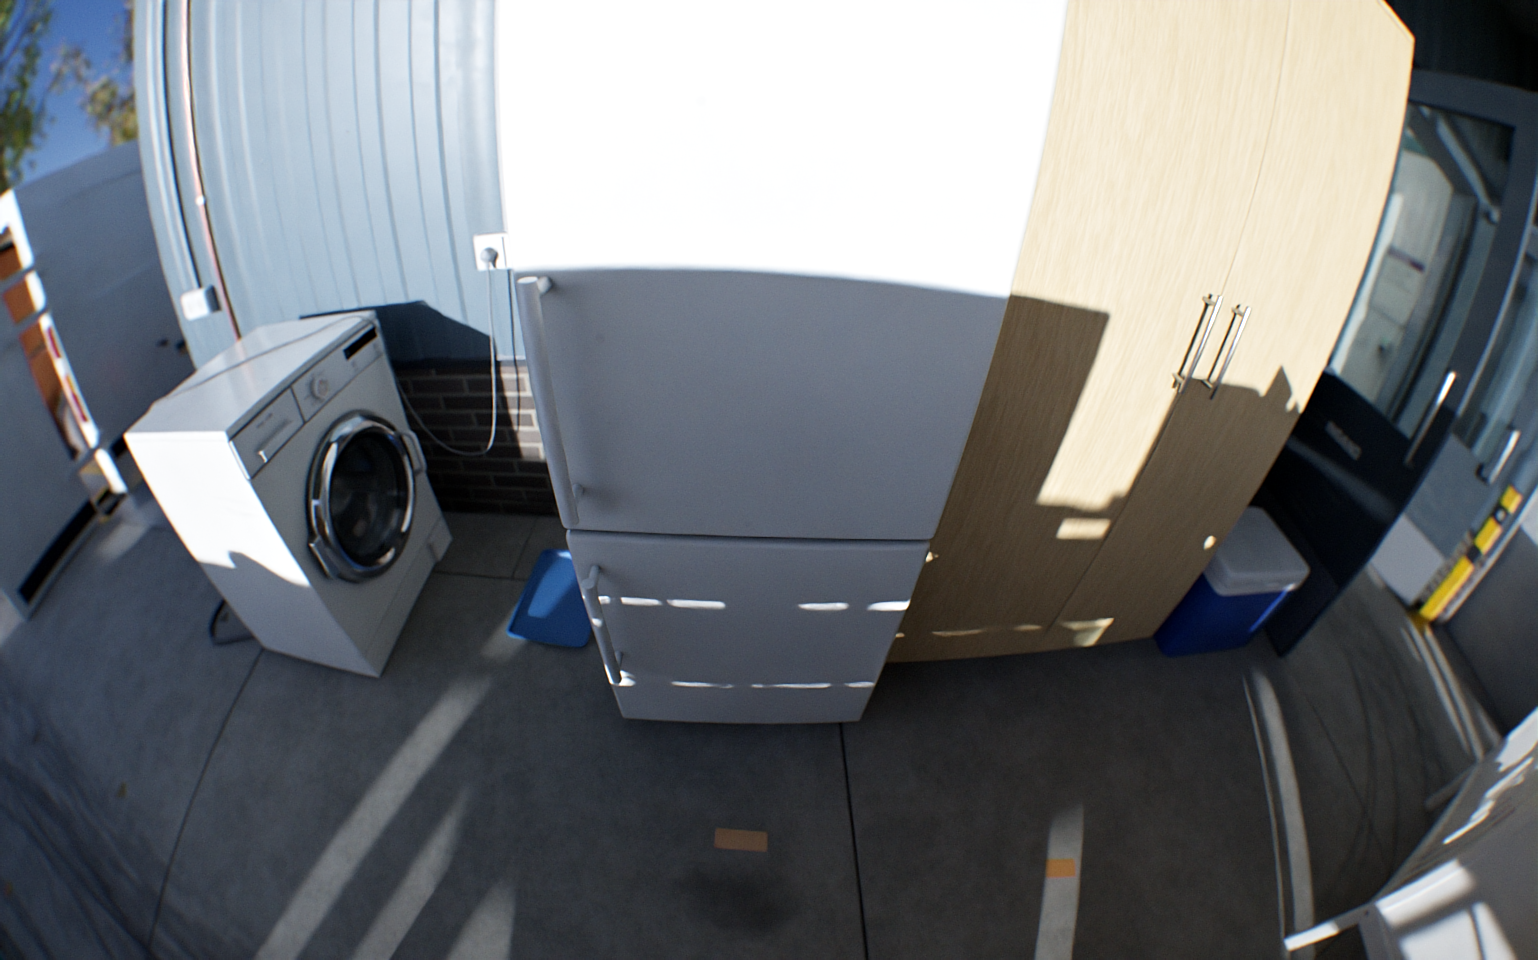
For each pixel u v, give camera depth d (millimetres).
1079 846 960
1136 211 626
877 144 460
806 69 410
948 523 1008
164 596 1071
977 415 854
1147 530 1072
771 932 823
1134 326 750
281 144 832
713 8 366
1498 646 936
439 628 1314
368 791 884
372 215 1037
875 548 819
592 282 535
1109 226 645
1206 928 710
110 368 1212
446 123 938
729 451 688
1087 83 513
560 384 611
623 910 824
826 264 540
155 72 475
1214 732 1177
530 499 1694
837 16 376
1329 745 1048
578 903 818
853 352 608
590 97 410
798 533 787
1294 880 728
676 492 727
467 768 1010
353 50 743
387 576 1208
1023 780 1118
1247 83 462
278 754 860
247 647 1068
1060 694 1326
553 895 820
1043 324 750
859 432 680
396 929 650
